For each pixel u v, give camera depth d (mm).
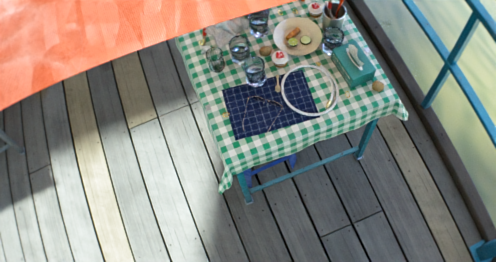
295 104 1651
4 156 2410
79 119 2482
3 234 2231
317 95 1669
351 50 1632
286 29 1769
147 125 2456
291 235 2230
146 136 2432
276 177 2337
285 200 2294
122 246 2217
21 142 2438
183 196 2308
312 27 1761
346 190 2306
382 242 2206
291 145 1646
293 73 1697
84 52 274
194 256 2198
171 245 2218
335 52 1648
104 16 278
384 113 1739
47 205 2296
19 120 2494
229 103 1657
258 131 1617
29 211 2283
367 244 2205
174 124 2452
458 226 2225
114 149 2408
